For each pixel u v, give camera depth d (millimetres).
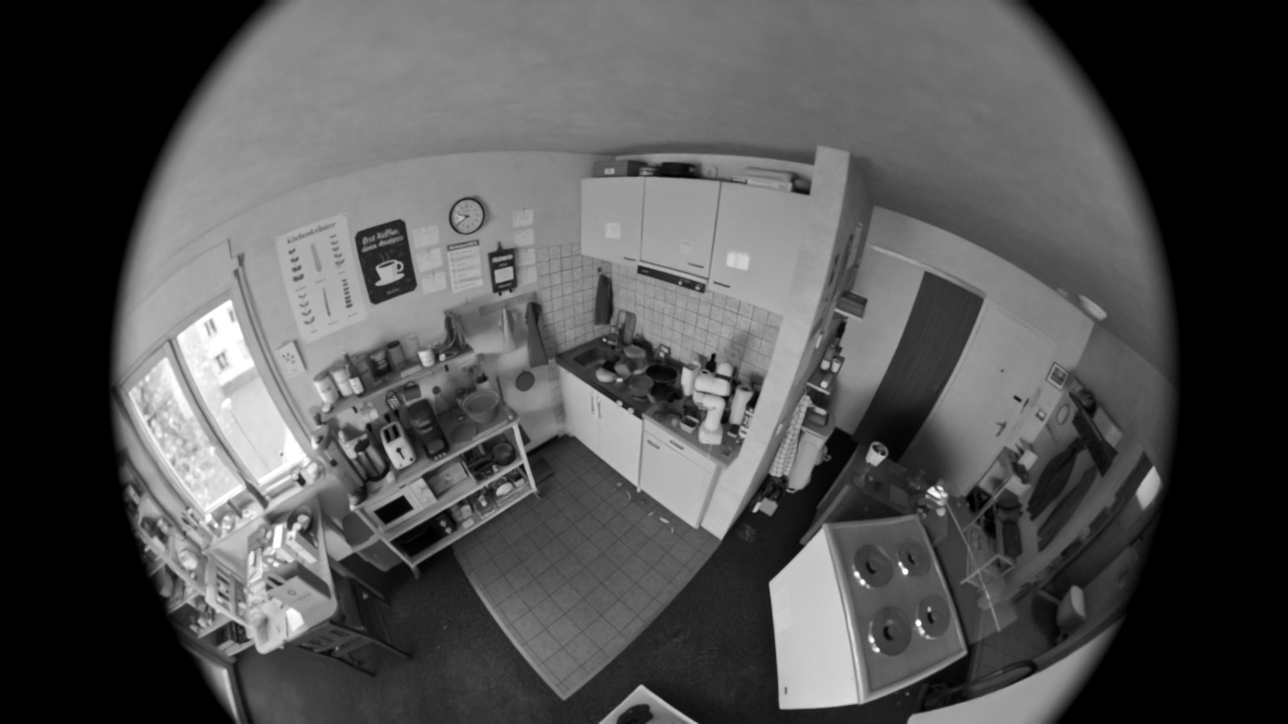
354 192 908
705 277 1631
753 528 2193
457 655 1186
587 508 2294
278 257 705
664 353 2350
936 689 717
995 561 1220
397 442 1336
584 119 868
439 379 1757
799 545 2040
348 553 1437
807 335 1174
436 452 1493
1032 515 1037
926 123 309
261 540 732
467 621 1399
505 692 1069
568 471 2589
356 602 955
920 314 2099
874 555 1074
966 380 1925
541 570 1816
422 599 1429
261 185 352
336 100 226
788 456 2096
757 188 1202
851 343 2735
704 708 1095
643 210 1691
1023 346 1381
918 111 283
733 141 1083
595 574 1841
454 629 1327
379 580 1423
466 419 1809
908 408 2453
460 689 1002
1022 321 1343
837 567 1077
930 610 769
